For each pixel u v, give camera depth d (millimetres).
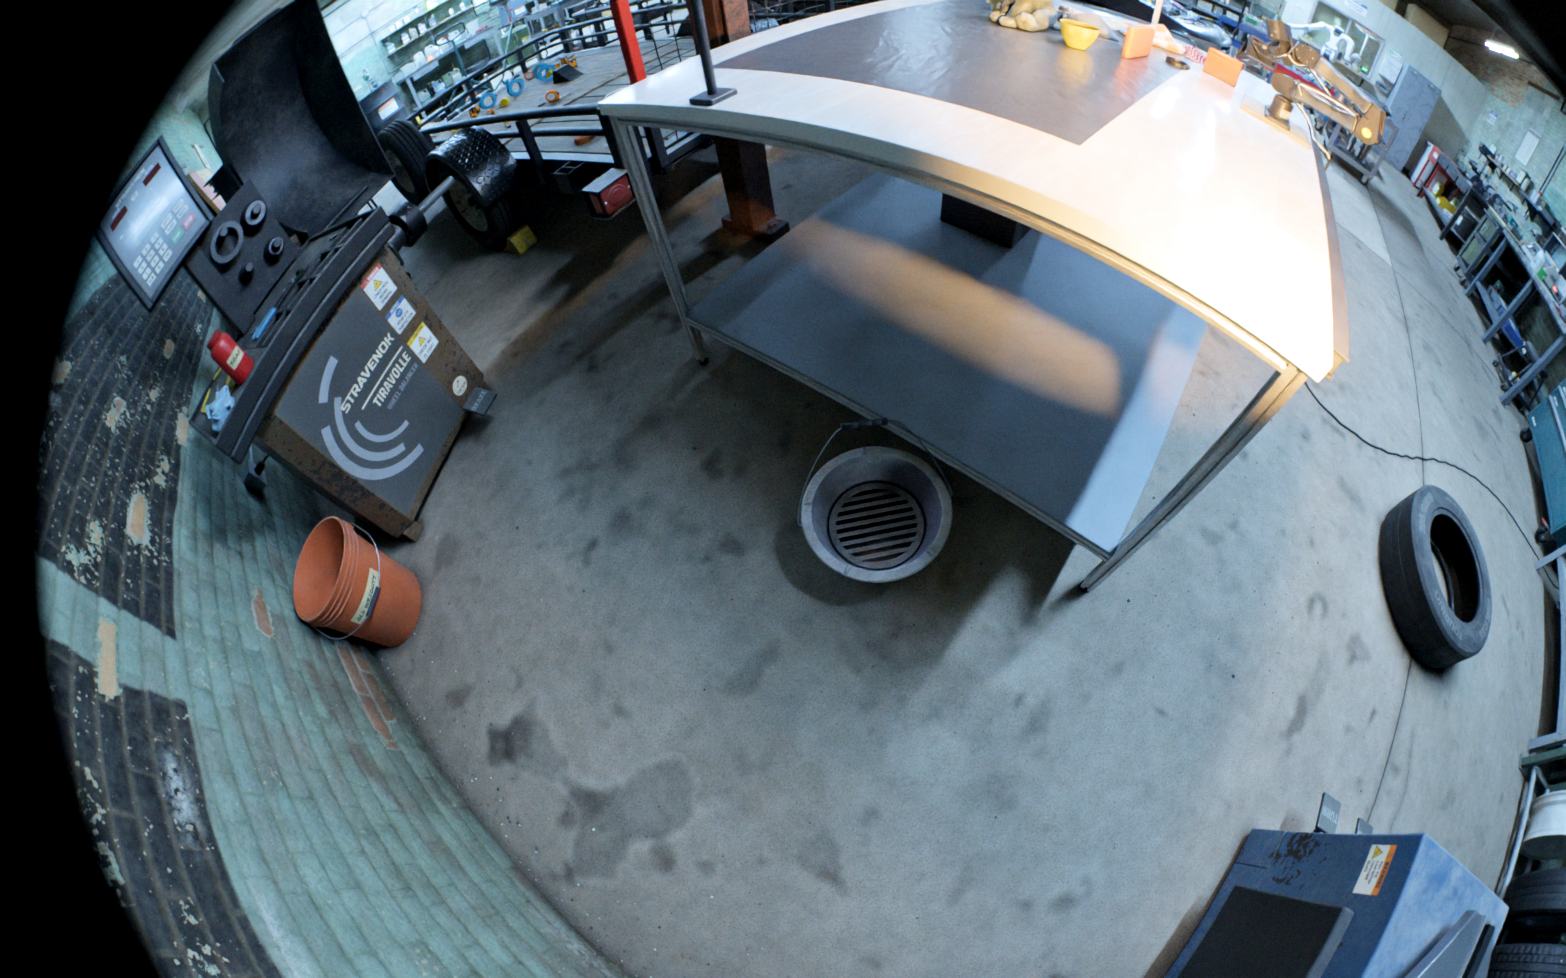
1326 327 452
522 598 1254
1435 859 417
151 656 237
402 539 1327
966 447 1145
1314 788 1014
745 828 1051
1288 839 819
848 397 1199
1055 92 673
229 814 278
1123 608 1235
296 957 221
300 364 718
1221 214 530
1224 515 1331
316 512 1364
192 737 276
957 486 1365
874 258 1395
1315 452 1424
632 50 949
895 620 1234
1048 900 974
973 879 1003
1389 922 396
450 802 968
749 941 945
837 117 598
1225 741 1092
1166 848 1001
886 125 584
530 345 1619
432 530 1337
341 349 842
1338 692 1113
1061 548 1297
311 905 330
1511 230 1492
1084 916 951
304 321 667
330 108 682
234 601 603
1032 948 928
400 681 1147
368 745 826
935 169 566
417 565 1291
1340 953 450
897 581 1270
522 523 1340
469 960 559
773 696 1168
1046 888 986
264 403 614
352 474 993
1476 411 1599
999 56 757
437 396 1263
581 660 1193
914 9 967
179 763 215
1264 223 535
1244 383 1527
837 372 1227
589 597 1256
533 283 1770
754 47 801
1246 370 1552
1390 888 446
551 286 1749
